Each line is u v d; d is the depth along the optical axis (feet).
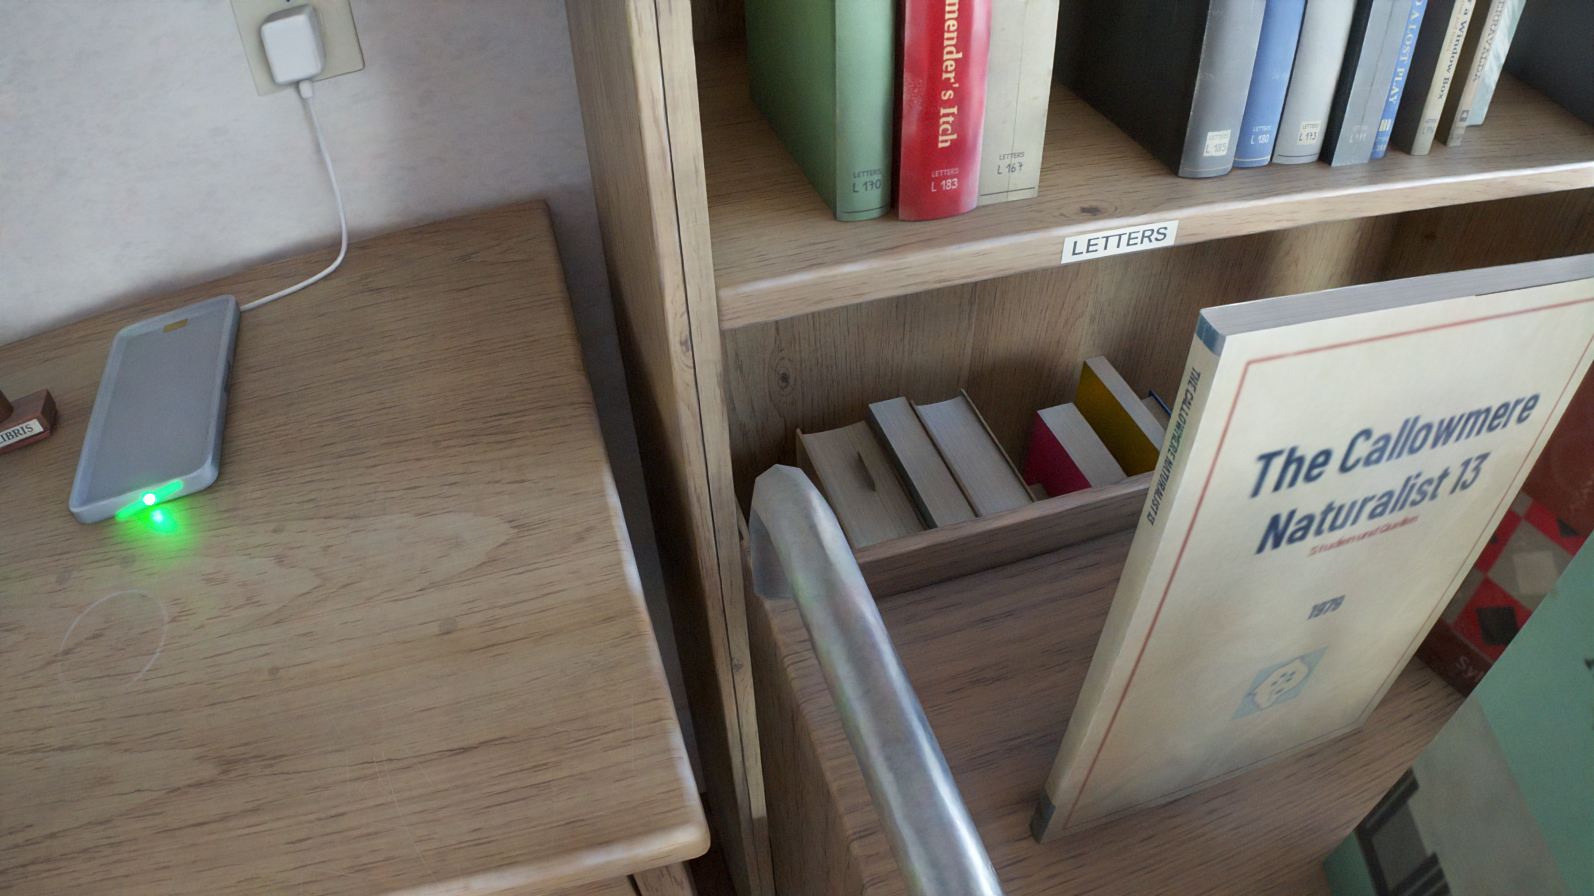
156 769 1.046
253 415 1.523
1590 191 2.031
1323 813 1.114
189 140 1.718
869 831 0.974
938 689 1.304
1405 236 2.780
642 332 1.561
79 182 1.679
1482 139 1.567
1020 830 1.145
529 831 1.005
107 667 1.156
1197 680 0.926
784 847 1.690
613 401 2.535
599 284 2.281
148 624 1.210
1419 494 0.805
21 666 1.152
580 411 1.492
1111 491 1.423
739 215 1.325
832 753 1.044
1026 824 1.150
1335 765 1.163
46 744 1.063
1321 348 0.626
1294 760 1.176
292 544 1.314
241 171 1.806
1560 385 0.755
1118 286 2.627
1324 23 1.254
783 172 1.410
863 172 1.251
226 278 1.848
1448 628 1.201
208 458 1.389
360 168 1.897
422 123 1.877
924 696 1.297
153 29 1.540
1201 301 2.770
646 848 0.998
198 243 1.875
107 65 1.548
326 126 1.809
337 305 1.741
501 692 1.135
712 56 1.763
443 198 2.008
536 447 1.438
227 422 1.514
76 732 1.079
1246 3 1.186
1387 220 2.770
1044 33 1.164
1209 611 0.833
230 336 1.632
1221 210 1.337
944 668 1.329
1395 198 1.427
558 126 1.978
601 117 1.441
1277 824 1.112
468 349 1.618
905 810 0.747
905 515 2.080
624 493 2.772
